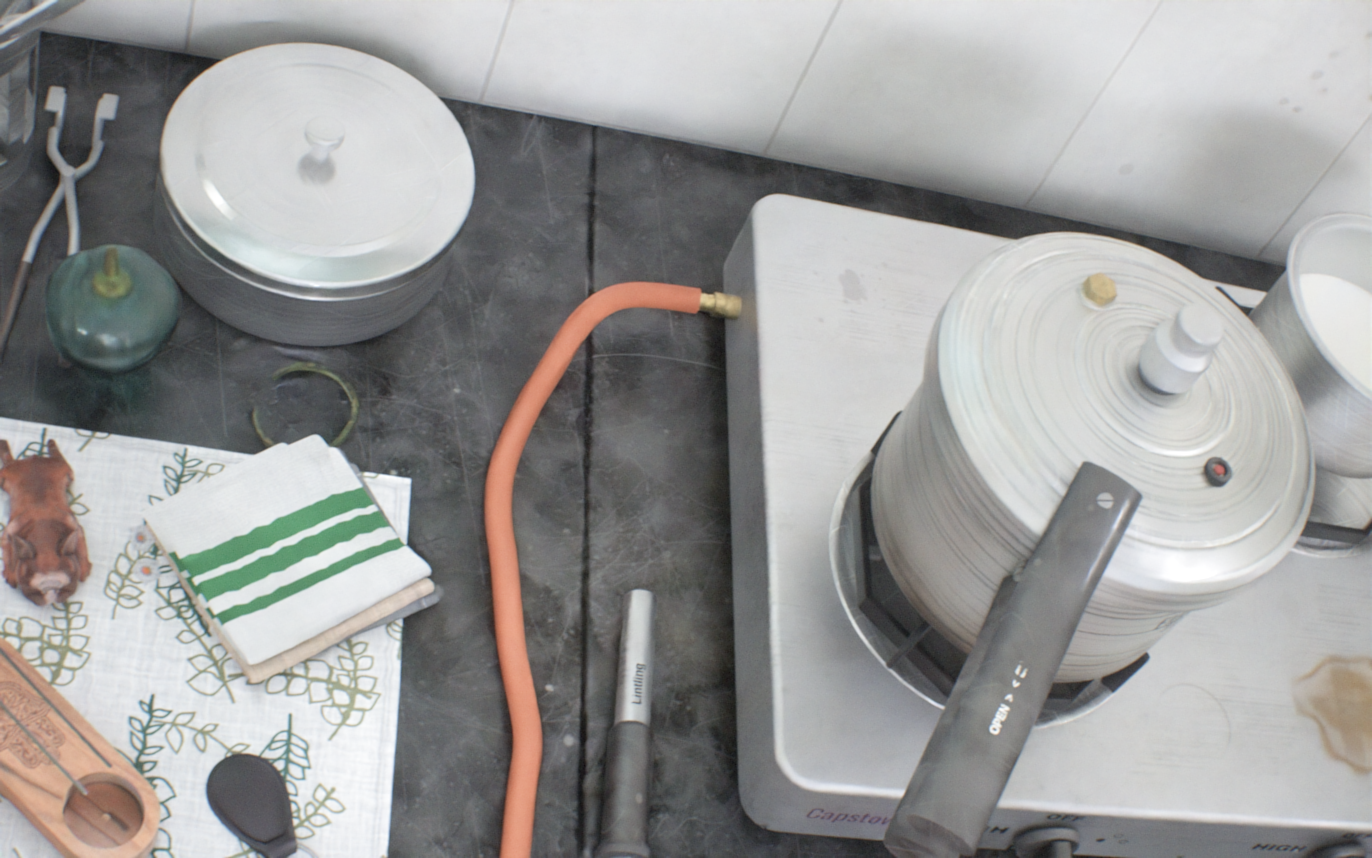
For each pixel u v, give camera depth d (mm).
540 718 1052
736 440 1146
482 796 1017
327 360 1139
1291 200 1375
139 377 1094
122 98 1202
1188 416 922
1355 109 1291
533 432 1154
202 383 1105
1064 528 872
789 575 1047
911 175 1353
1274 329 1134
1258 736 1080
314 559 1048
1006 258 969
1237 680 1097
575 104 1289
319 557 1050
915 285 1192
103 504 1042
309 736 1004
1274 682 1105
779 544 1056
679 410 1195
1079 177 1355
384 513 1090
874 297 1176
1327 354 1084
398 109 1172
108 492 1047
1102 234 1396
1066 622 853
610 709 1068
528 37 1235
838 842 1063
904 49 1248
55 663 982
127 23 1212
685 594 1123
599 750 1052
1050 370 918
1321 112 1295
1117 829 1043
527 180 1261
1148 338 915
